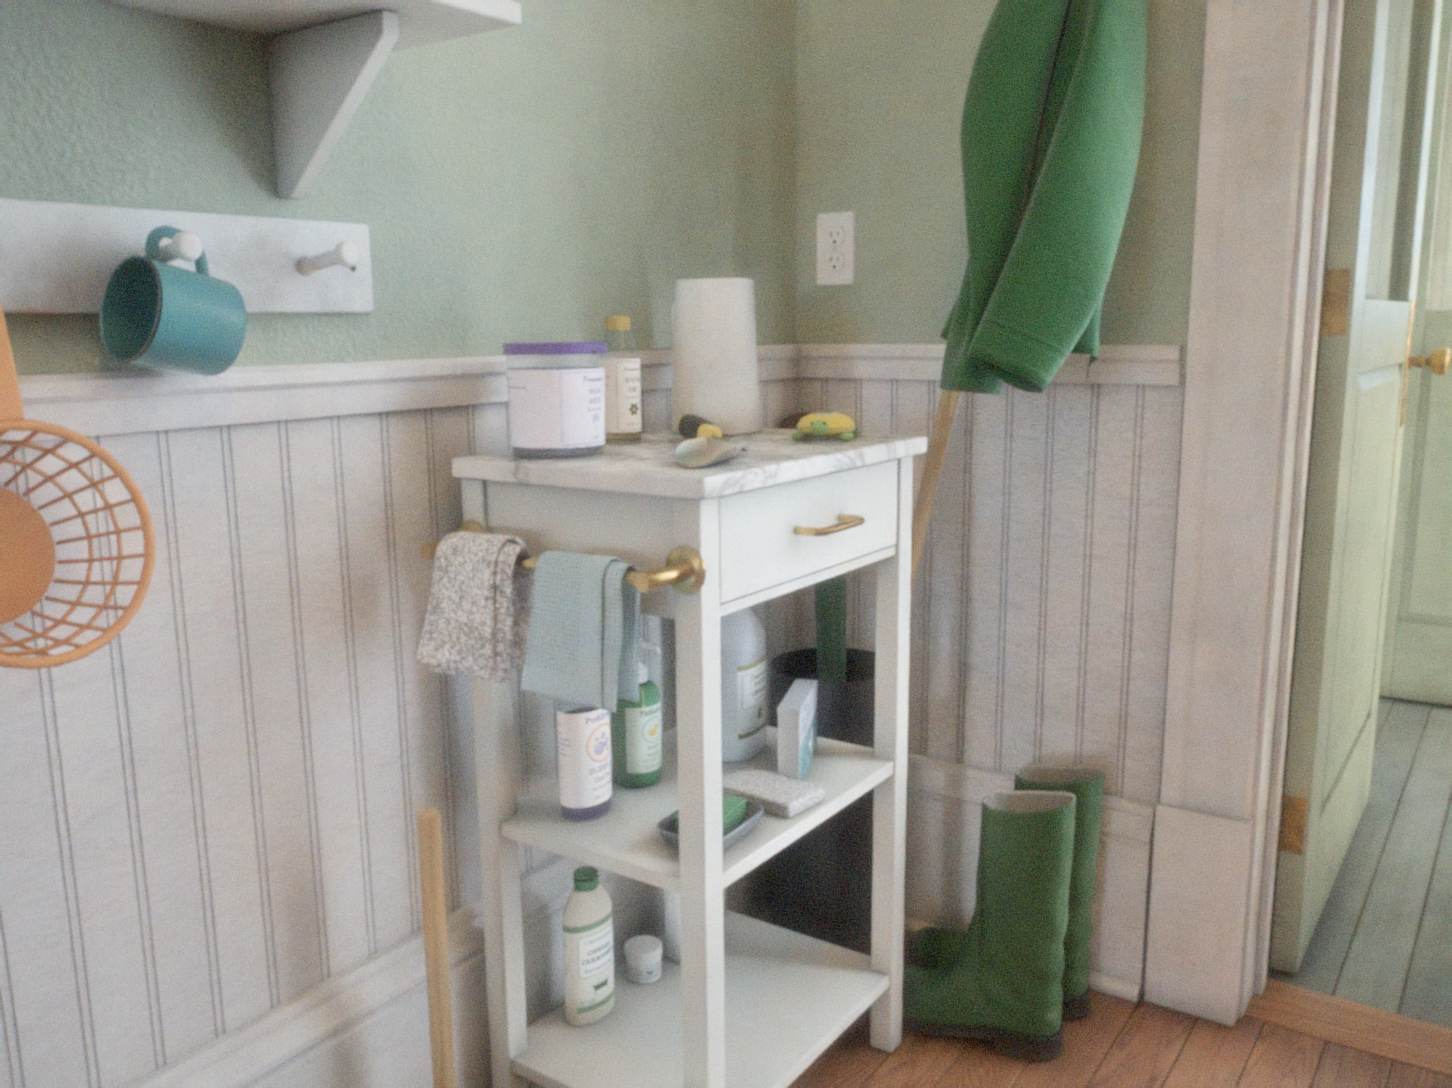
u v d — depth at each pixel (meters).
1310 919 1.916
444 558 1.258
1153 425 1.681
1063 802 1.635
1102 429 1.722
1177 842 1.727
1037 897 1.600
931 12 1.770
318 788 1.281
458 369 1.365
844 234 1.902
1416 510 3.079
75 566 1.045
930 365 1.847
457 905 1.469
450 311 1.369
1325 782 1.909
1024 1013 1.642
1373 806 2.492
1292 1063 1.636
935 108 1.789
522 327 1.465
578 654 1.171
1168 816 1.728
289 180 1.156
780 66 1.872
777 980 1.637
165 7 1.034
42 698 1.033
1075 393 1.737
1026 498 1.804
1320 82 1.544
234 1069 1.208
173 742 1.138
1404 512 3.092
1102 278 1.400
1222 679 1.666
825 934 1.847
